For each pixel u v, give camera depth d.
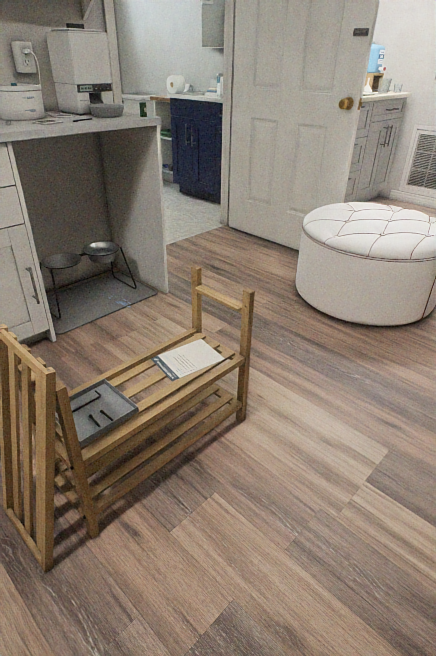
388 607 1.034
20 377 1.073
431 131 3.623
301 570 1.106
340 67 2.261
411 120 3.698
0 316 1.741
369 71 3.552
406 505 1.272
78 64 1.812
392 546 1.164
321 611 1.025
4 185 1.550
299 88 2.468
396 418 1.579
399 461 1.411
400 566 1.118
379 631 0.991
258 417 1.573
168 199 3.935
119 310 2.215
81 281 2.491
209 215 3.558
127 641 0.966
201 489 1.308
